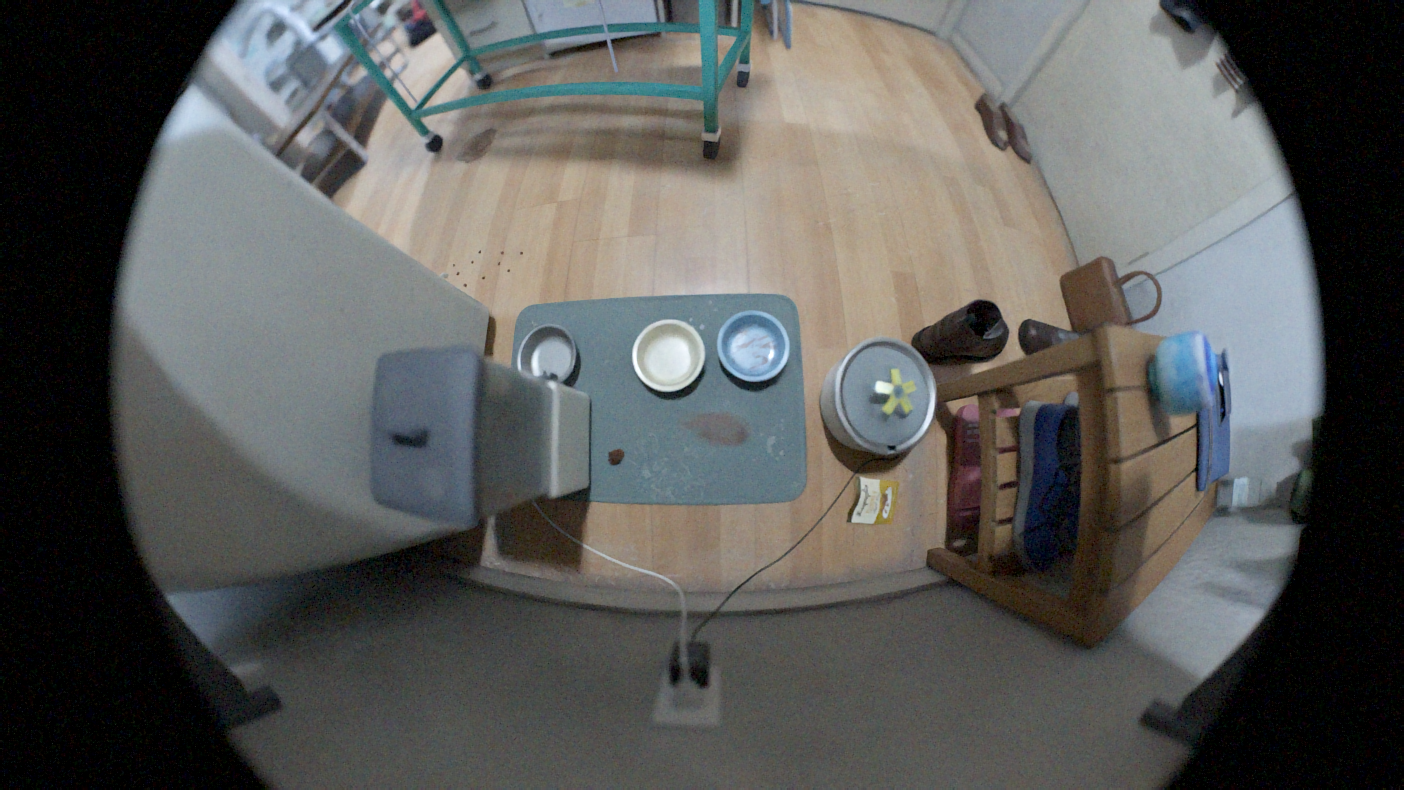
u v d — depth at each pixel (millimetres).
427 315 460
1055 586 349
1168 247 326
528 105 830
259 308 142
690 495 629
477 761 131
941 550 579
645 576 605
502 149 793
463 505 273
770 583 601
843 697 273
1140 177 358
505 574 581
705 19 388
